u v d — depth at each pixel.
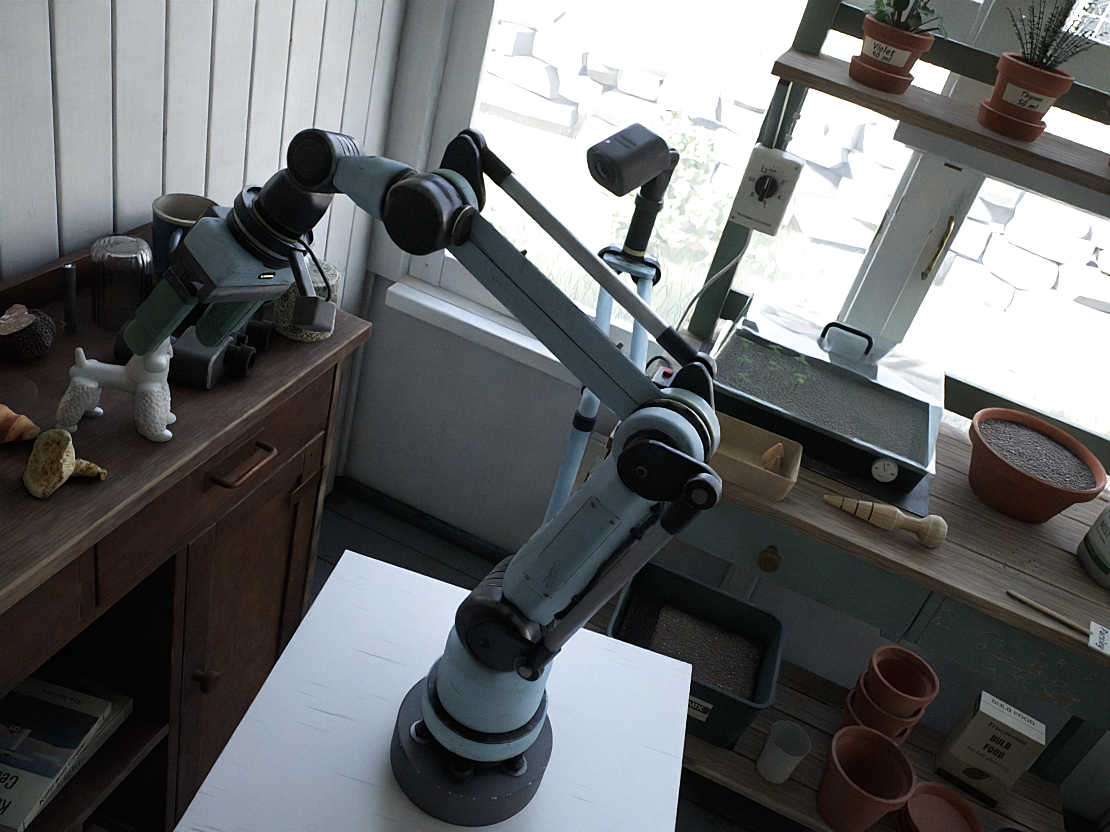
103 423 0.988
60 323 1.108
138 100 1.178
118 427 0.989
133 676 1.228
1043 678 1.315
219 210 0.784
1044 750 1.893
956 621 1.321
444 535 2.259
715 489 0.642
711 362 0.726
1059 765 1.848
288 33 1.410
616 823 0.952
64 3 1.018
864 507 1.336
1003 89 1.286
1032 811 1.788
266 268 0.775
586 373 0.733
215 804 0.862
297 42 1.441
